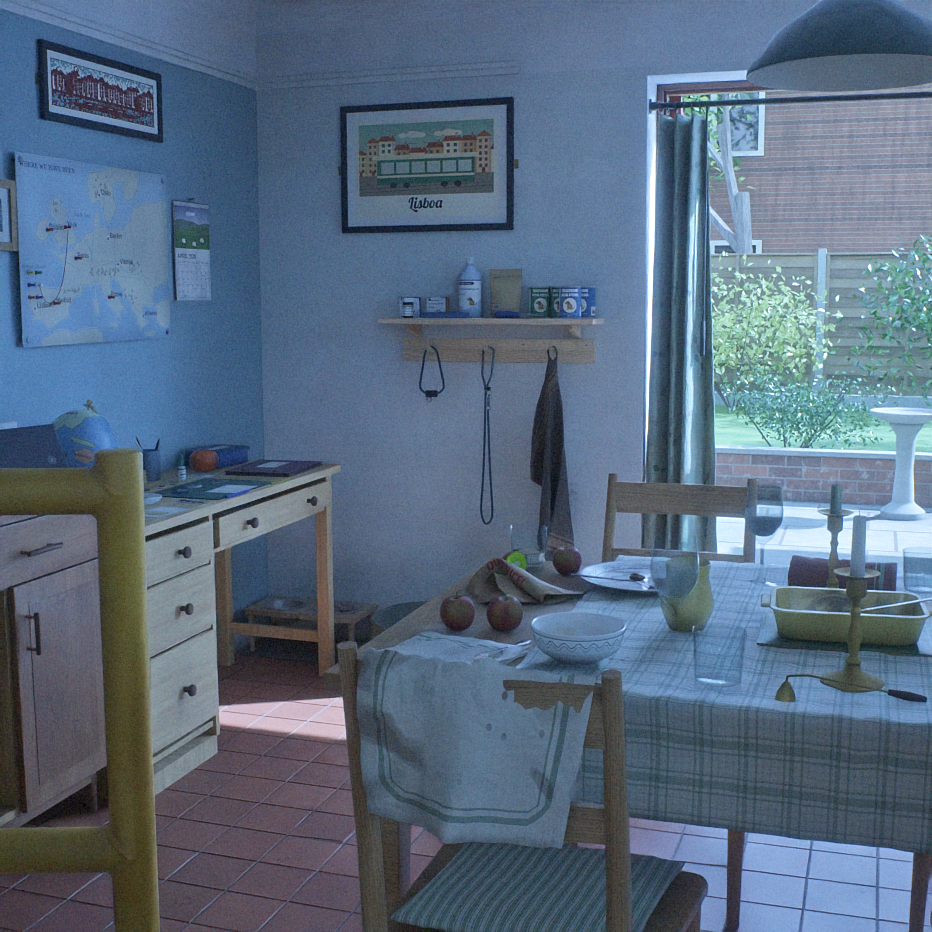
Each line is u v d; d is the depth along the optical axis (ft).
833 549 7.692
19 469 6.771
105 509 6.745
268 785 11.114
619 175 13.943
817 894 9.012
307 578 15.875
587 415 14.427
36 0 11.171
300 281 15.363
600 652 6.259
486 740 4.742
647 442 14.316
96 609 10.187
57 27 11.478
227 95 14.548
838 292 47.539
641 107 13.765
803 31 6.184
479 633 7.031
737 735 5.609
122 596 6.813
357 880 9.288
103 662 6.921
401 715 4.861
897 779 5.439
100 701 10.287
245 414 15.314
